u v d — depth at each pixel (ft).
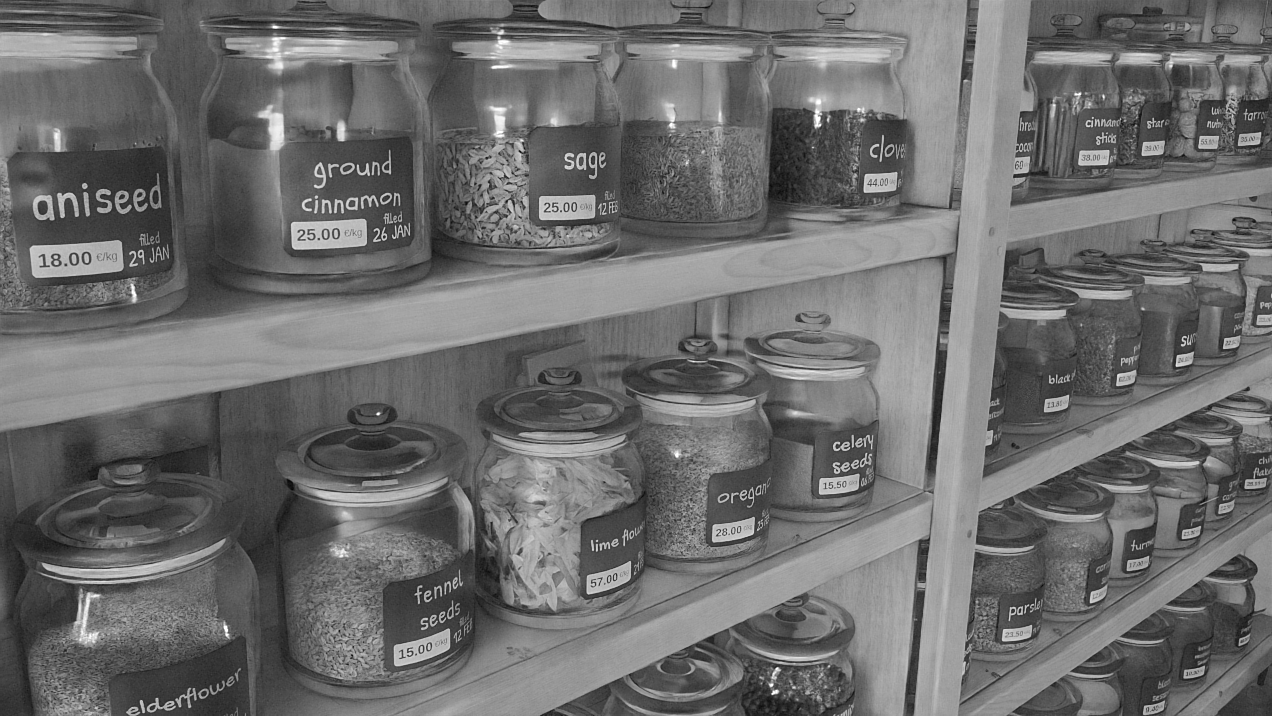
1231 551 5.586
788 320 3.958
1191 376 5.040
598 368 3.908
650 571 3.079
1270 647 6.359
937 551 3.600
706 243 2.803
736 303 4.111
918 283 3.577
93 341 1.806
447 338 2.239
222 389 1.951
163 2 2.730
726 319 4.145
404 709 2.433
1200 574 5.354
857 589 3.926
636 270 2.545
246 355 1.966
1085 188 4.076
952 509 3.541
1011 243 5.595
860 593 3.920
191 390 1.912
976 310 3.392
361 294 2.176
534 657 2.639
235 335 1.945
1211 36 6.430
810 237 2.940
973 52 3.574
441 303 2.214
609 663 2.733
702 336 4.163
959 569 3.625
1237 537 5.607
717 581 3.030
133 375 1.843
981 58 3.248
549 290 2.388
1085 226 3.928
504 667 2.603
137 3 2.691
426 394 3.454
